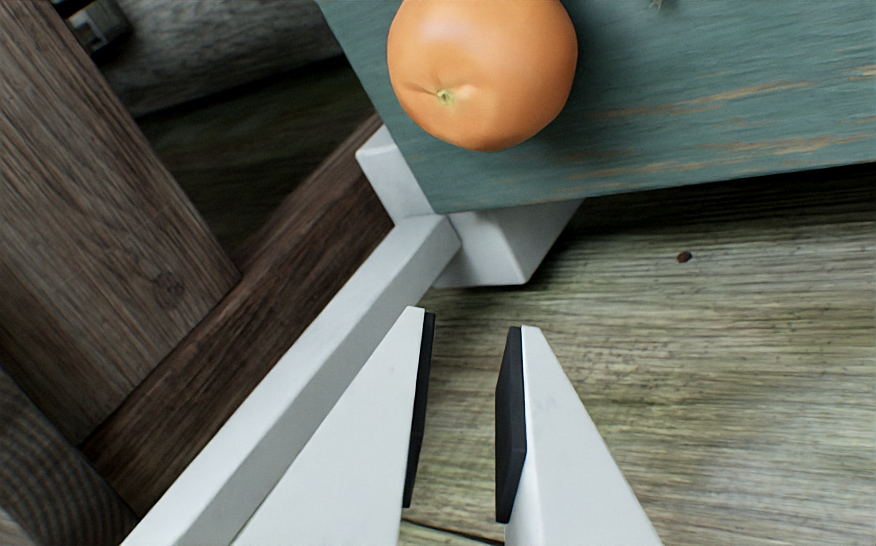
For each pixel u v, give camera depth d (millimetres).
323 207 495
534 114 301
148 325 424
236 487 354
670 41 305
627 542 108
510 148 372
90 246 405
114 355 411
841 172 450
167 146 1197
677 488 339
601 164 354
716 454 342
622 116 334
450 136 311
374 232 519
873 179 414
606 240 484
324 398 388
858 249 385
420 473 418
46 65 394
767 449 332
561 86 301
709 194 492
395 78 308
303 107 1022
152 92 1190
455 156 392
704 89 310
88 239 405
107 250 411
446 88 299
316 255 487
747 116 308
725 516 320
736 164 322
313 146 910
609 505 114
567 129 351
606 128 341
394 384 131
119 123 418
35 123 390
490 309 490
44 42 394
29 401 353
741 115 309
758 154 315
